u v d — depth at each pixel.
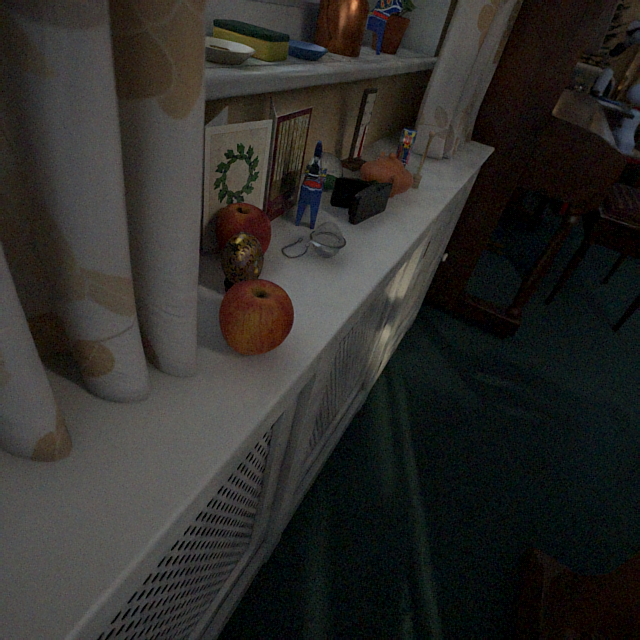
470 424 1.336
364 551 0.967
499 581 0.973
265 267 0.520
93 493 0.273
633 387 1.655
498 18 0.900
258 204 0.559
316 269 0.540
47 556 0.241
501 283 2.120
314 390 0.562
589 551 1.075
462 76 0.923
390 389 1.388
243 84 0.489
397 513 1.054
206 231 0.504
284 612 0.843
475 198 1.492
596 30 1.468
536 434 1.358
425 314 1.771
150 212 0.275
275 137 0.529
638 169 4.095
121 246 0.249
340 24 0.774
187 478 0.292
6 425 0.261
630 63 5.467
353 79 0.740
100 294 0.267
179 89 0.225
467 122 1.152
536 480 1.216
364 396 1.245
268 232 0.492
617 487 1.254
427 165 1.003
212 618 0.733
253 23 0.703
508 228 2.733
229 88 0.472
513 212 2.734
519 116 1.313
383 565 0.951
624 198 1.836
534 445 1.319
